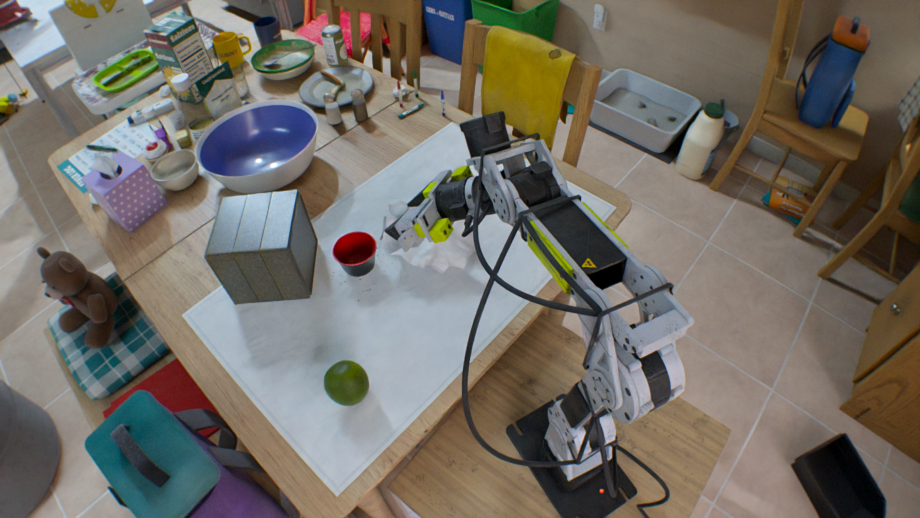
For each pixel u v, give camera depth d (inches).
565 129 96.11
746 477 53.43
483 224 40.73
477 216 23.05
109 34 66.81
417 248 36.50
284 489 27.98
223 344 34.40
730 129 85.28
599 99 97.55
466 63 49.46
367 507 38.51
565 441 25.66
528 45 43.85
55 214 87.64
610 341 17.34
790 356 63.02
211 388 32.27
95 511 53.16
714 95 89.81
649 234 78.14
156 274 38.81
